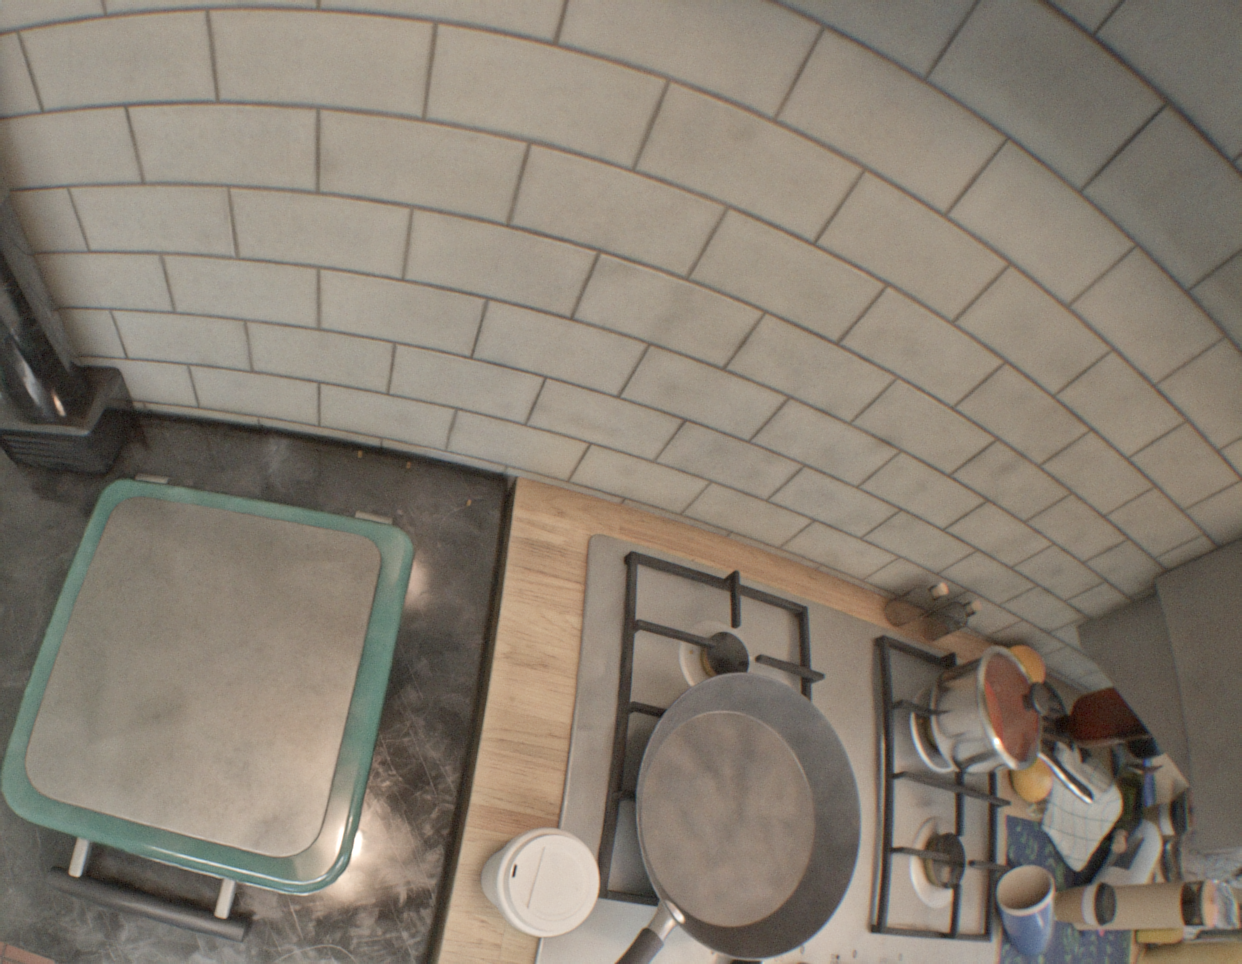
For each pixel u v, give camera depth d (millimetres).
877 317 341
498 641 647
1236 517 248
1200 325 162
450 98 302
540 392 563
